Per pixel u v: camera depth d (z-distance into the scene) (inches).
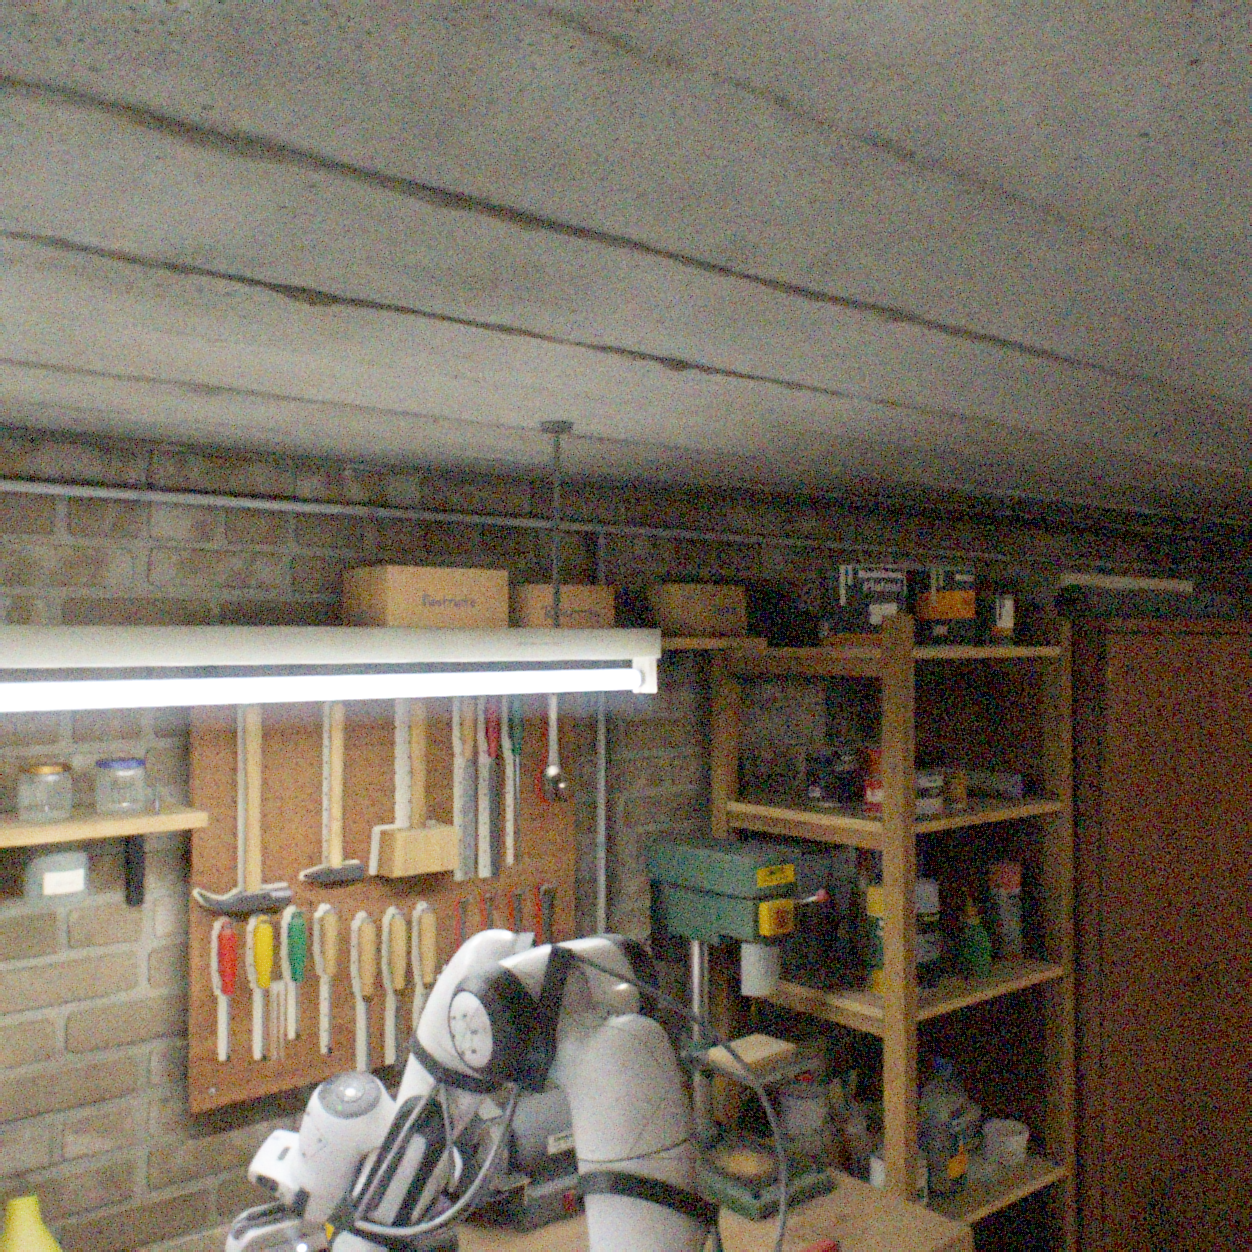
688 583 99.13
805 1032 107.12
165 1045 72.23
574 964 45.97
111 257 36.85
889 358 51.02
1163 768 103.38
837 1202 82.33
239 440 71.70
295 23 23.38
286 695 55.94
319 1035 76.53
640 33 23.59
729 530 102.20
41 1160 67.76
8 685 48.81
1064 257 37.71
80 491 68.77
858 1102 105.59
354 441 71.26
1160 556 145.77
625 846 94.58
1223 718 110.53
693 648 88.13
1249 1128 112.50
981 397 59.41
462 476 85.88
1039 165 30.29
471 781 82.80
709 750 100.53
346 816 77.91
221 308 42.66
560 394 58.40
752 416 63.75
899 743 85.03
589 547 92.76
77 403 60.40
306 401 59.73
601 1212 42.08
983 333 47.24
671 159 30.01
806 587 108.09
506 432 69.13
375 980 79.03
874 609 90.69
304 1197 55.88
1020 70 25.19
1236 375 54.88
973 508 109.57
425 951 80.09
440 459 79.27
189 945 72.97
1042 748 101.94
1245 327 46.29
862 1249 75.98
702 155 29.76
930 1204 90.60
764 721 104.52
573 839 89.30
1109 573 140.64
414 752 78.88
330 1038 75.92
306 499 78.27
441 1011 49.28
